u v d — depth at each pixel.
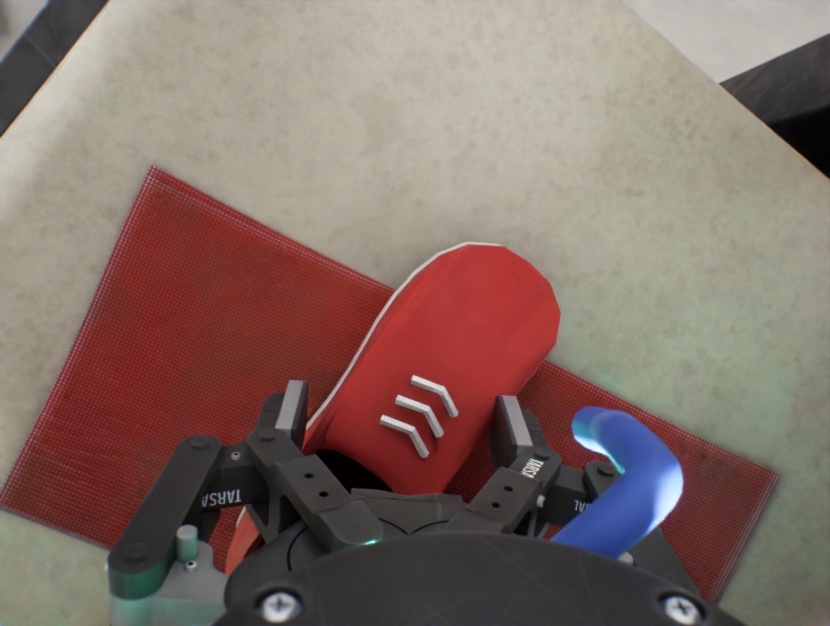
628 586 0.070
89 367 0.293
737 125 0.320
